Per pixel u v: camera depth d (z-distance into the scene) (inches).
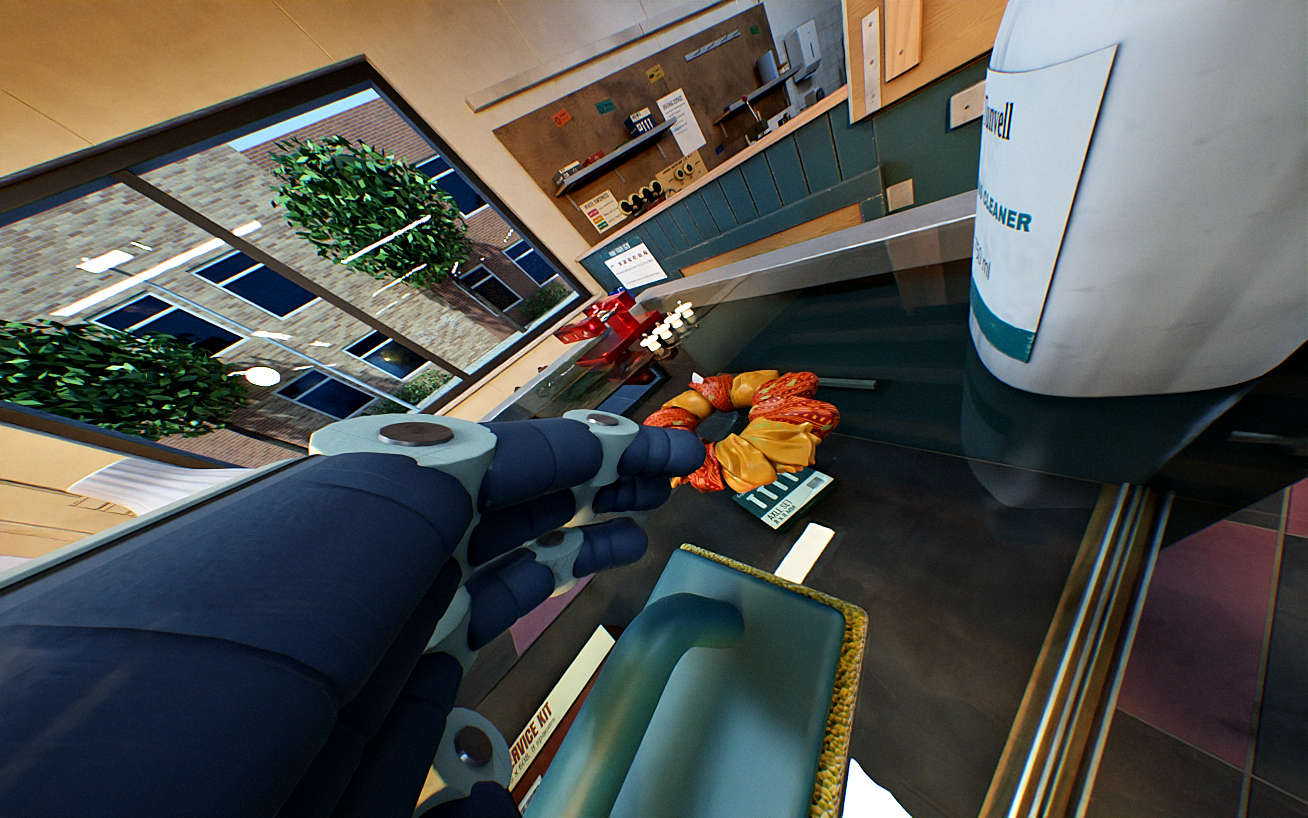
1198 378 3.23
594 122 76.46
